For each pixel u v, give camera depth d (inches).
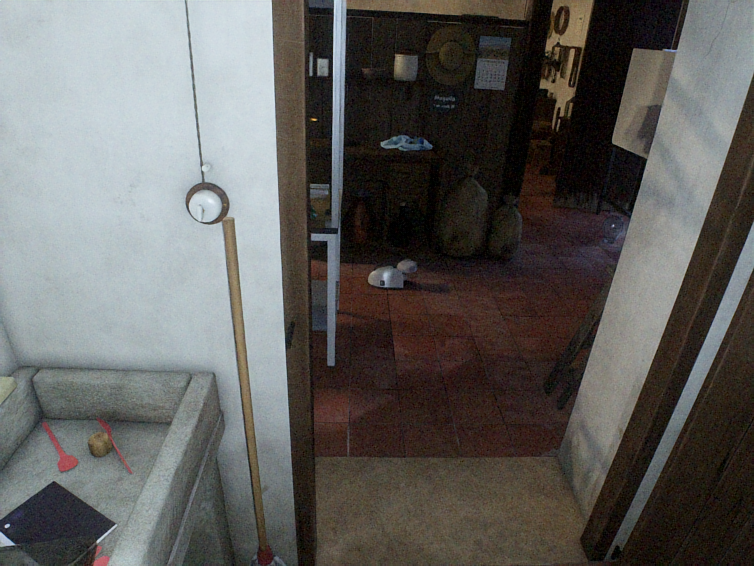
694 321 47.80
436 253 159.82
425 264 151.84
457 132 153.78
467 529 70.62
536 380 102.95
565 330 121.35
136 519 32.95
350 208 152.76
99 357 47.33
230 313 45.41
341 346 110.72
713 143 48.20
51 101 36.16
